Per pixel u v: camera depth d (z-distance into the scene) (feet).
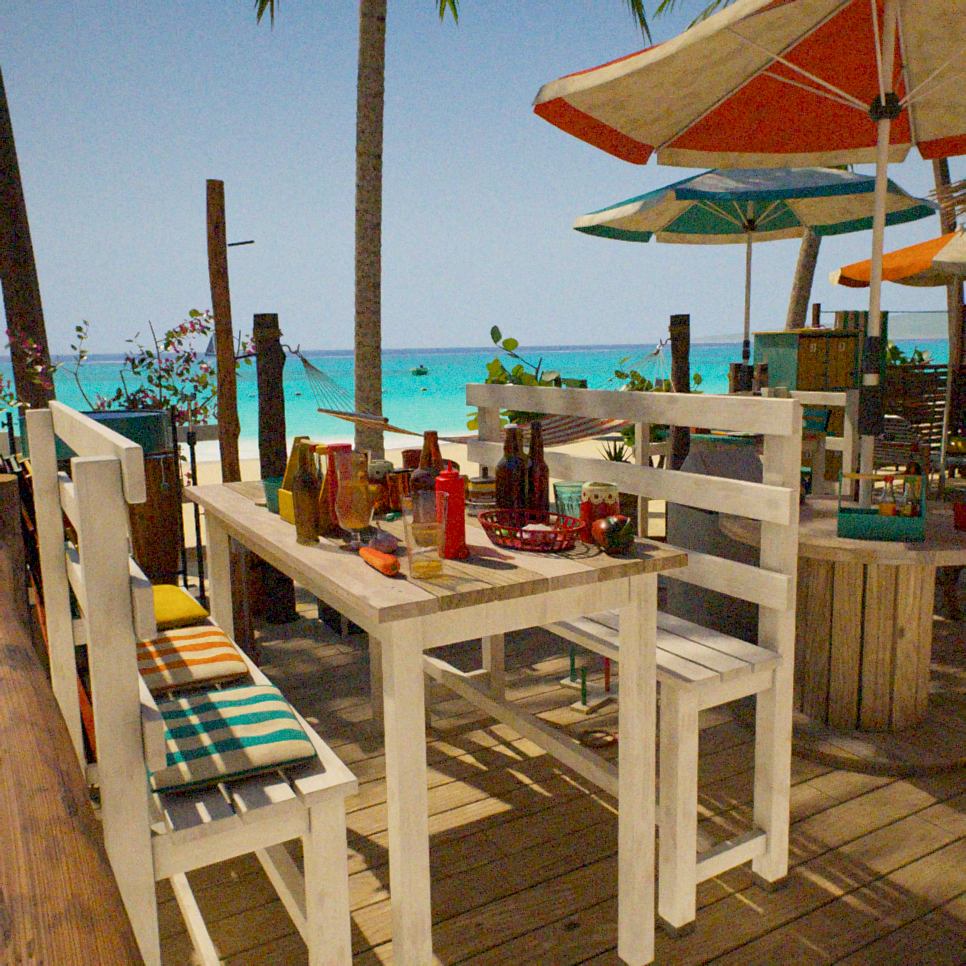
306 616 14.380
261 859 6.121
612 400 7.919
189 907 6.167
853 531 8.816
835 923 6.605
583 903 6.879
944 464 22.304
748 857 6.849
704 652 6.596
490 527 5.856
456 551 5.547
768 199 14.994
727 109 11.295
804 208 19.822
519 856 7.520
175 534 13.751
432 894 7.026
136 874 4.347
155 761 4.194
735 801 8.359
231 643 6.749
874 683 9.364
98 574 4.086
